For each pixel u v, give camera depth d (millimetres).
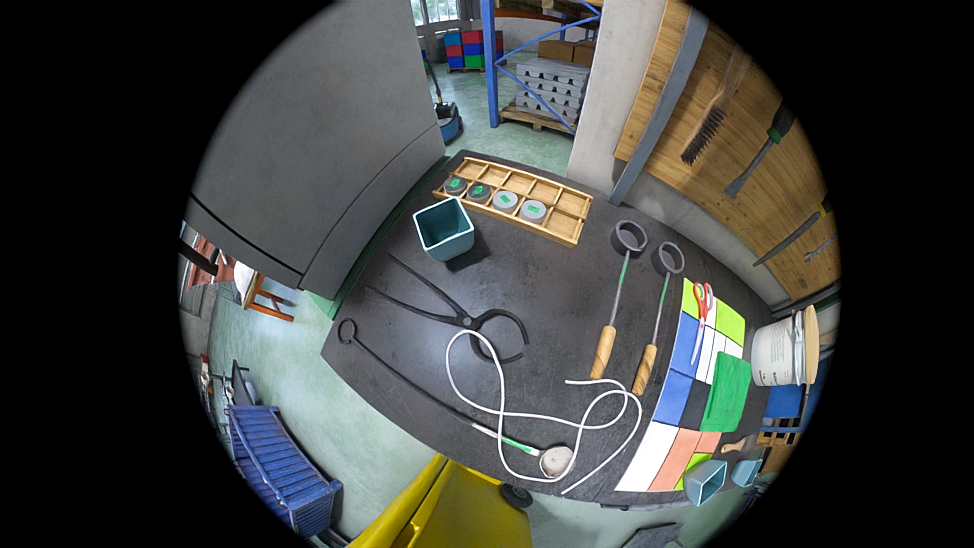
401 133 369
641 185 387
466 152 519
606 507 248
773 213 175
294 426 811
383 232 473
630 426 283
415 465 849
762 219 209
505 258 399
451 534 305
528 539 395
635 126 265
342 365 320
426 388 314
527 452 262
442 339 345
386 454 859
